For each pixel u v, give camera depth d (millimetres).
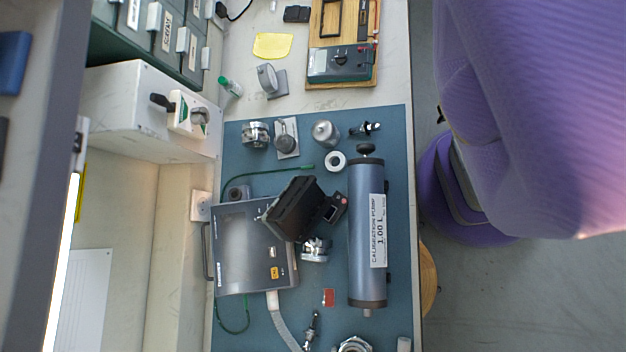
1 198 389
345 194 880
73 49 409
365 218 761
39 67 410
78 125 431
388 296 805
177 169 923
